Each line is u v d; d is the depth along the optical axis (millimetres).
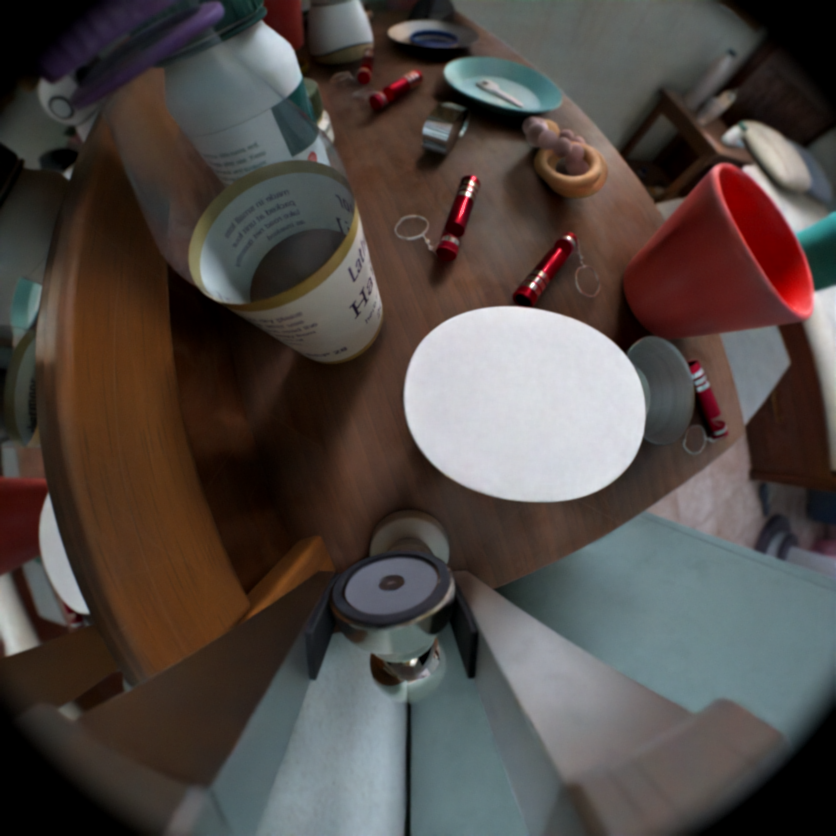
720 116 482
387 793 106
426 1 162
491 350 93
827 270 122
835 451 465
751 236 94
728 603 161
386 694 52
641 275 138
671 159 768
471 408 92
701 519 879
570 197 162
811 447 564
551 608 301
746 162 442
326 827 54
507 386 92
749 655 102
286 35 159
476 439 91
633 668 164
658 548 304
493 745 146
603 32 309
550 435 91
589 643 220
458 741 159
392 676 53
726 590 176
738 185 78
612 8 235
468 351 93
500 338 94
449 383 92
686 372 128
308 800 62
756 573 165
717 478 895
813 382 529
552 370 93
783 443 701
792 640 82
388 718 180
